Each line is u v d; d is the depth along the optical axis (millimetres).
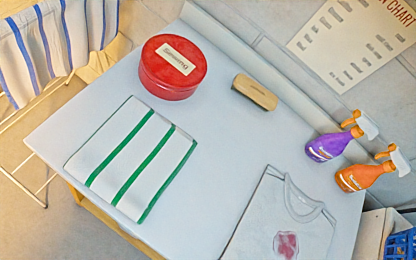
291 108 824
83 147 520
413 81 577
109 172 518
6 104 1278
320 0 571
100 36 654
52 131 512
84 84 1511
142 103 614
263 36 723
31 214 1130
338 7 557
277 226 619
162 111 637
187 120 655
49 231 1133
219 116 700
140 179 542
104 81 607
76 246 1155
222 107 717
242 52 773
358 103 704
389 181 831
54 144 504
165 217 536
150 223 518
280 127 774
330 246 669
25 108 1312
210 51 790
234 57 802
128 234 1135
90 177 492
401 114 651
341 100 733
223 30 752
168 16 844
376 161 794
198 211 569
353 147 795
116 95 605
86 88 582
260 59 759
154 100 641
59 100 1410
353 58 621
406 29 510
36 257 1067
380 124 708
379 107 675
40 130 503
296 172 727
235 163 659
